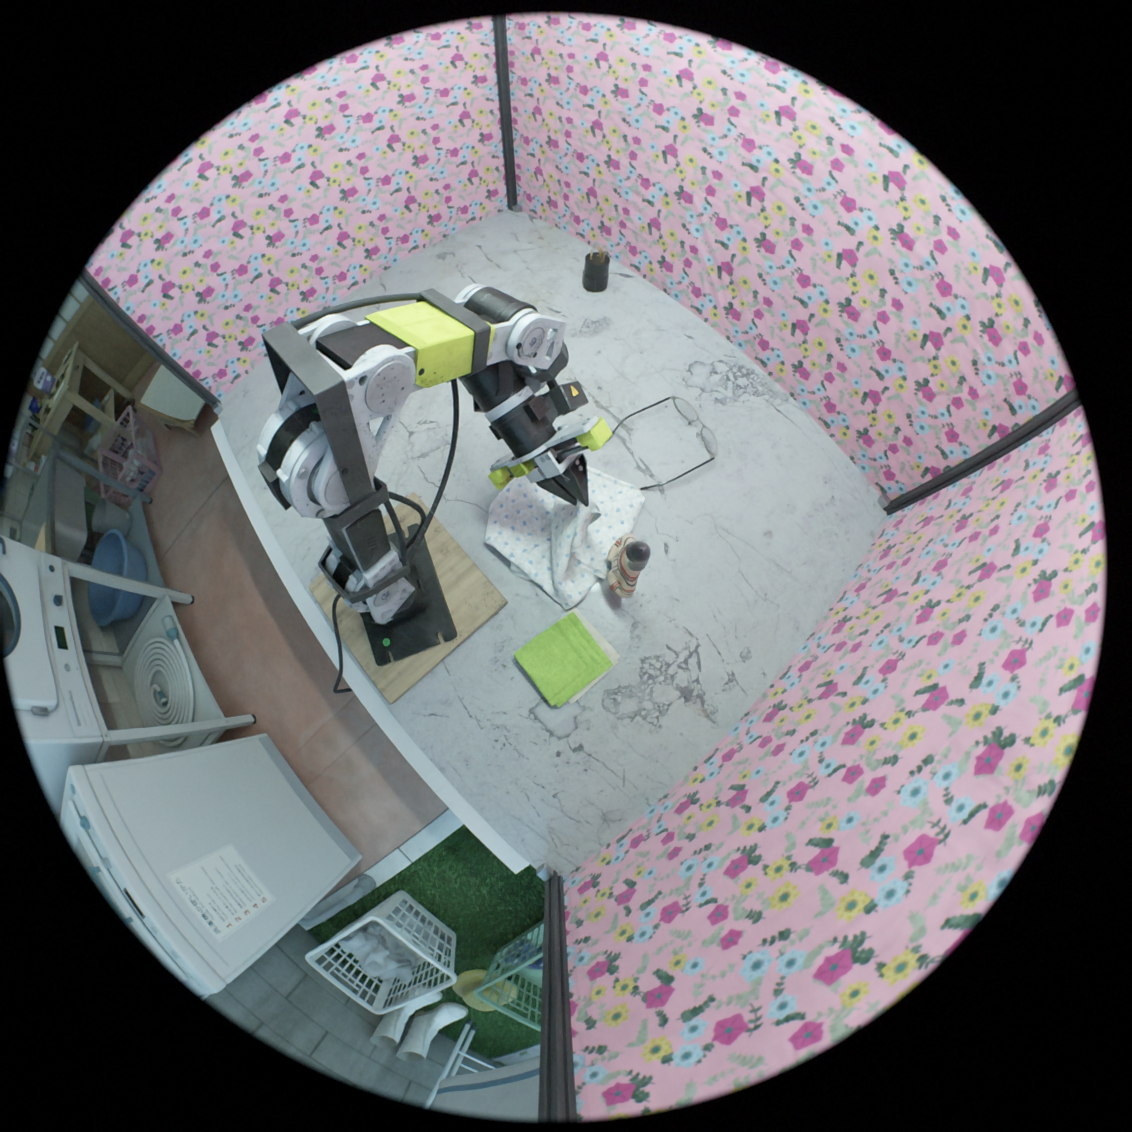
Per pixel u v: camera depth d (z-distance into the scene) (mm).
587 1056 144
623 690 542
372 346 219
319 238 539
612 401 638
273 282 546
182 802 614
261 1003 483
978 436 345
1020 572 199
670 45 182
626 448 619
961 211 133
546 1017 199
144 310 350
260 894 606
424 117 413
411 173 533
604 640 552
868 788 231
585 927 337
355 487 259
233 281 473
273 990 586
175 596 1176
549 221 748
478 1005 883
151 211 201
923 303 300
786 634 557
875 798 215
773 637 556
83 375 1096
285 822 909
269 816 871
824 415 609
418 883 1090
